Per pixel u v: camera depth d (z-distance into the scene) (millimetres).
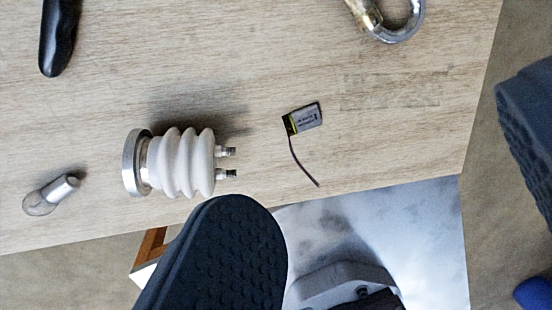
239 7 200
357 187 289
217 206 79
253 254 83
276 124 244
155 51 204
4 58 191
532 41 1031
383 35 212
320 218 430
